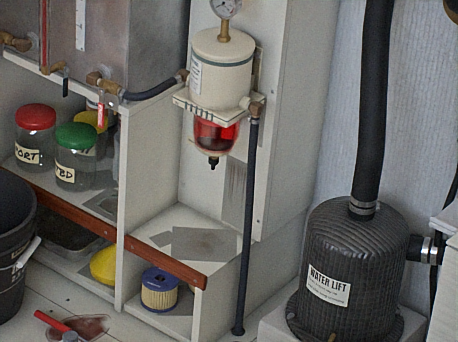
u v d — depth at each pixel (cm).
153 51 253.4
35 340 271.2
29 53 264.0
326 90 267.5
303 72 256.4
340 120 269.6
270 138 256.9
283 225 278.5
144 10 245.7
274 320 266.4
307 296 259.2
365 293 252.5
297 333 262.4
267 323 265.5
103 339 273.0
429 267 271.3
